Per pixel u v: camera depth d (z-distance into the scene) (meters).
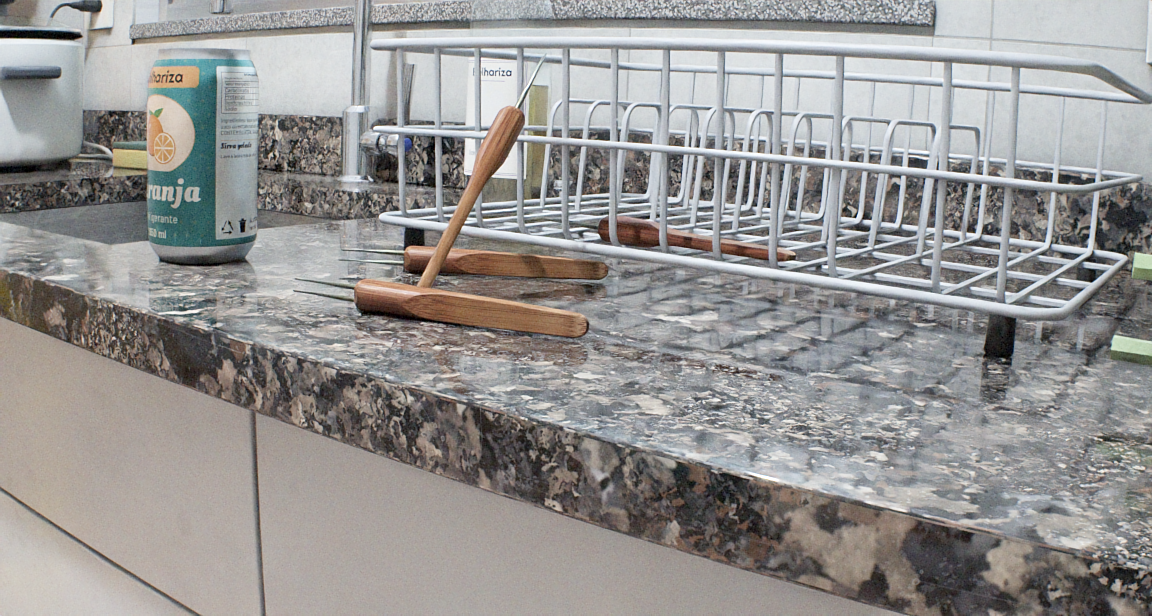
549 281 0.580
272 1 1.374
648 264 0.657
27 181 1.085
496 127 0.520
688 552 0.306
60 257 0.592
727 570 0.339
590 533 0.370
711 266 0.512
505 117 0.522
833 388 0.382
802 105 0.914
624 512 0.317
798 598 0.325
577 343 0.437
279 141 1.293
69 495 0.606
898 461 0.303
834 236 0.474
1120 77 0.457
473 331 0.450
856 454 0.308
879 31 0.869
